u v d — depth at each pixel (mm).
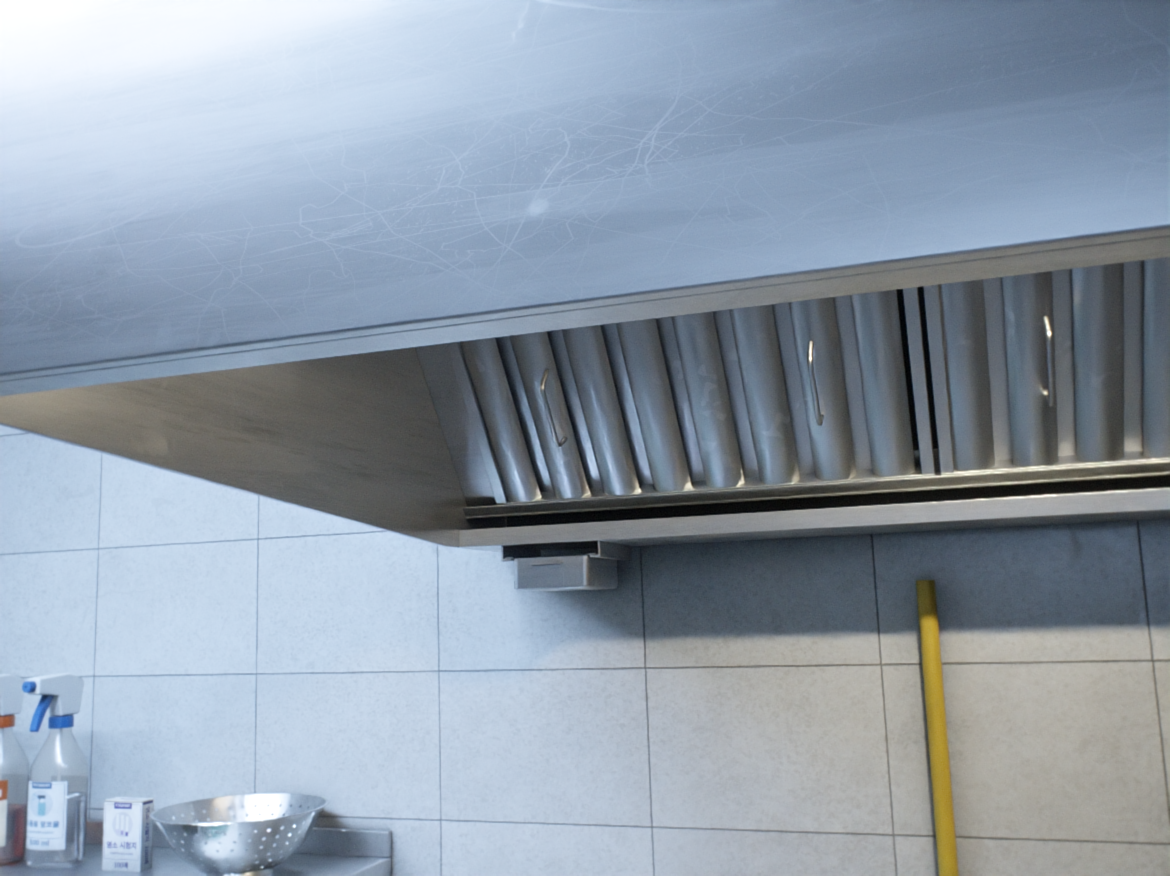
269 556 1655
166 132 606
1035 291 1087
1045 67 457
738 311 1173
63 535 1788
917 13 478
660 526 1296
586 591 1485
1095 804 1253
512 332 563
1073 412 1161
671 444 1277
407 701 1549
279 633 1632
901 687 1338
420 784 1526
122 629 1725
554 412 1293
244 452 976
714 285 493
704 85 506
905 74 476
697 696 1418
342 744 1573
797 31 495
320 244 563
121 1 630
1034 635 1298
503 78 541
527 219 526
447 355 1300
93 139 623
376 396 1209
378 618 1582
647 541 1376
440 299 536
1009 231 453
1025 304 1096
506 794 1484
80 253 614
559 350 1271
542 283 519
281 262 569
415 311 539
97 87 627
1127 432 1158
